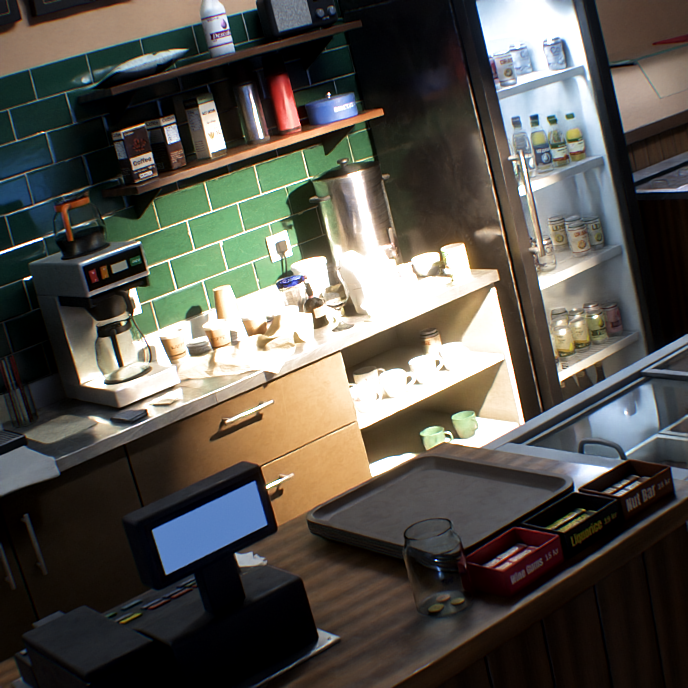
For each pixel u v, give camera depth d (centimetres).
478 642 193.8
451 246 434.9
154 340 426.6
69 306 389.2
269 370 381.6
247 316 417.5
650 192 508.5
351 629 205.6
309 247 462.5
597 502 220.7
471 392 461.9
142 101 421.4
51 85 402.1
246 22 442.9
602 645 217.6
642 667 224.3
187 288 434.7
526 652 206.9
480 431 448.7
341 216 438.2
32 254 401.5
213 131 419.7
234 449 378.6
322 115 442.9
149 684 189.8
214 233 439.7
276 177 453.1
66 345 391.3
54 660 192.5
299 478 392.3
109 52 413.3
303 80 457.7
